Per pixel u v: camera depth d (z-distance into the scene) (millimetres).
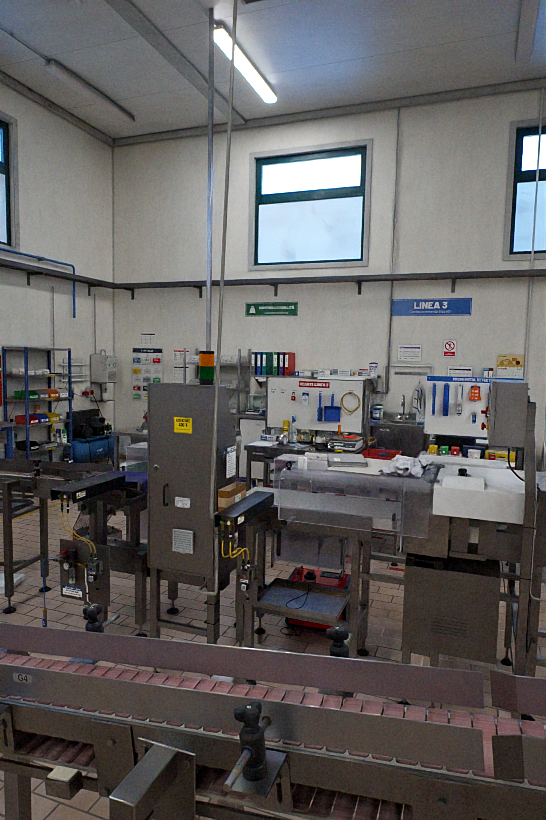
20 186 7014
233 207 8035
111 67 6443
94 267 8416
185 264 8380
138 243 8640
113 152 8672
